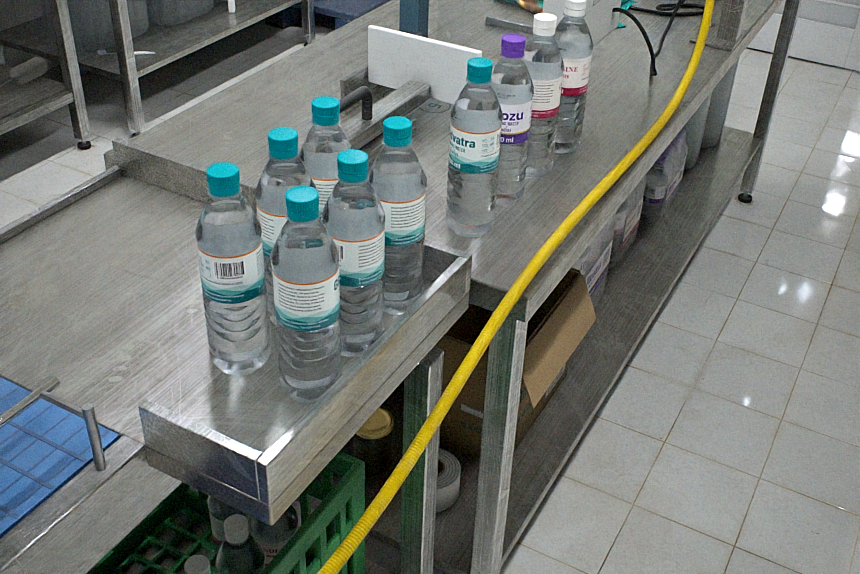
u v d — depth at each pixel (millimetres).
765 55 4027
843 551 1878
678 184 2520
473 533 1461
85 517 889
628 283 2218
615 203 1394
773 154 3276
